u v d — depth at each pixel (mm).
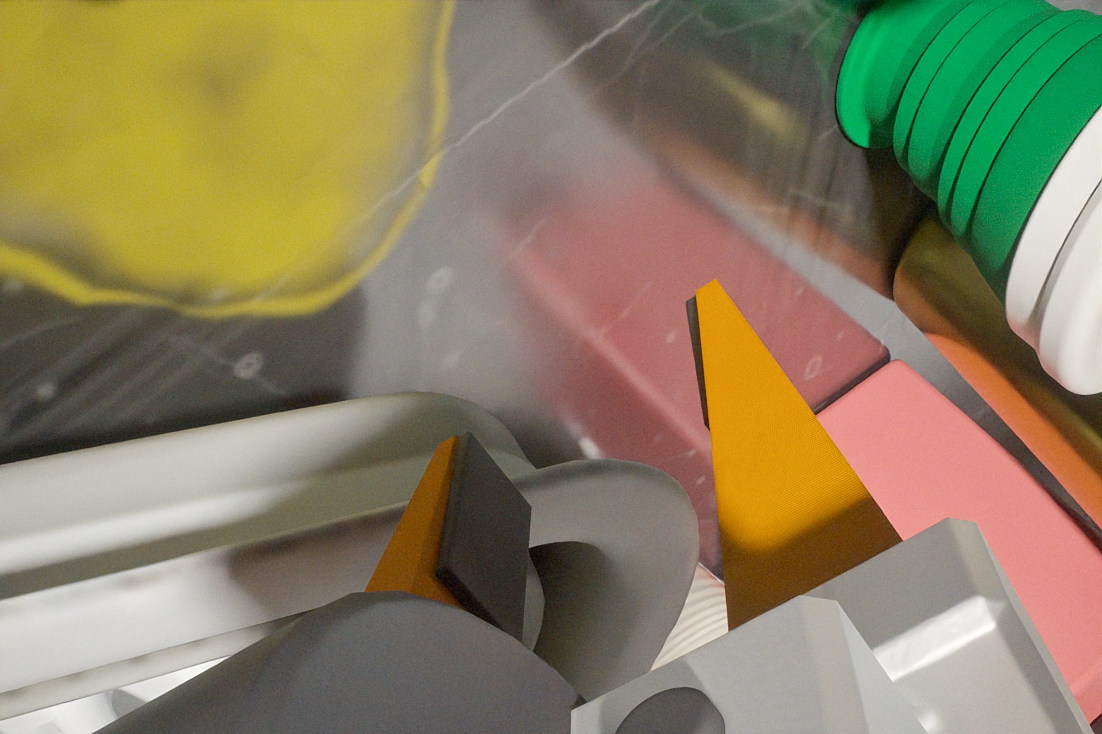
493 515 169
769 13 282
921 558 85
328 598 189
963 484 402
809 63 303
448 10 228
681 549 251
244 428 216
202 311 238
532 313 300
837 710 61
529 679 71
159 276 226
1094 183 252
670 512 238
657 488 229
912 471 407
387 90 231
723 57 283
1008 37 281
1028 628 83
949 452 410
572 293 305
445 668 63
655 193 300
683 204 309
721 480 120
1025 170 267
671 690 66
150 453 203
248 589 175
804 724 61
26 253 205
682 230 315
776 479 114
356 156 237
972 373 380
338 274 254
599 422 349
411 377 288
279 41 210
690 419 378
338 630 56
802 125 318
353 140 234
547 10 242
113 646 165
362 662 57
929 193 311
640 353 339
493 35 238
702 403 143
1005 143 272
